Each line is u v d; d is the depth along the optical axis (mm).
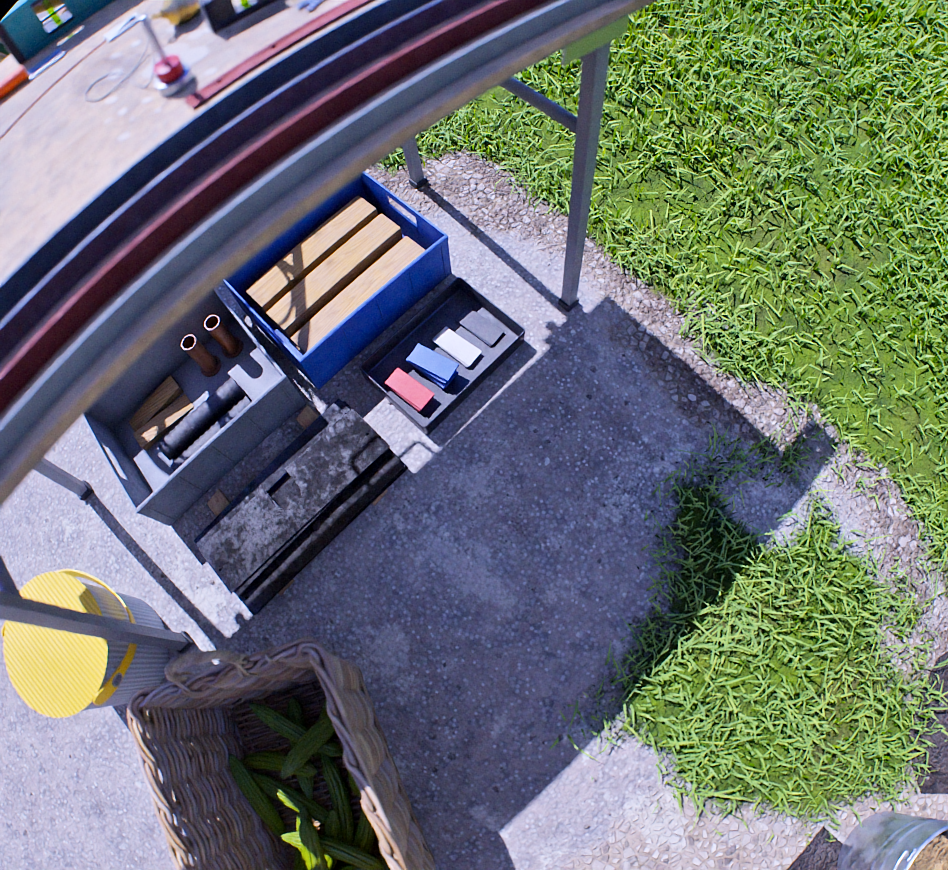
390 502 1210
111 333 416
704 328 1337
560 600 1161
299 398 1223
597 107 762
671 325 1337
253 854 897
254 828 949
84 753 1031
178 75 499
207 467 1137
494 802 1047
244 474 1220
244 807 957
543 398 1279
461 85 507
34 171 487
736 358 1317
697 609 1158
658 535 1200
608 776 1064
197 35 544
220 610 1138
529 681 1115
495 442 1250
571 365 1302
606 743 1082
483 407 1271
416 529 1195
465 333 1316
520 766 1068
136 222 452
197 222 458
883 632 1143
